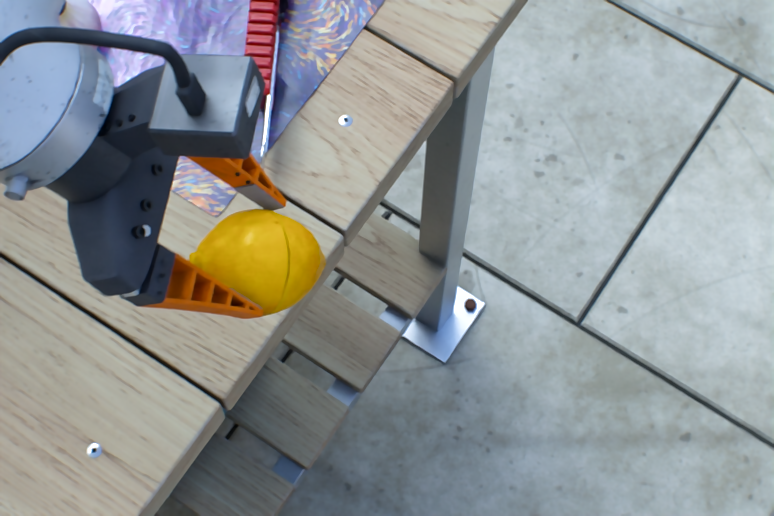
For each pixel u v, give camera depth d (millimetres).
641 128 1891
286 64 959
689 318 1790
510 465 1718
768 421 1741
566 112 1899
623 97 1908
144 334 888
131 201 659
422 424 1736
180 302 688
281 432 1476
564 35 1943
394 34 971
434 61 963
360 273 1544
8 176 623
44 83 598
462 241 1542
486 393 1751
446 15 977
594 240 1829
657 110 1901
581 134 1887
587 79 1918
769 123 1894
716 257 1821
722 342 1778
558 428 1735
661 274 1812
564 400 1749
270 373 1500
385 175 931
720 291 1804
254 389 1494
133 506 848
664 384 1757
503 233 1832
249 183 747
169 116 601
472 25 974
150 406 871
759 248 1826
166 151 614
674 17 1956
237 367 881
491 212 1843
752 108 1902
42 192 924
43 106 600
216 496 1451
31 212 919
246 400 1489
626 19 1953
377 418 1738
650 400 1749
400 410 1742
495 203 1848
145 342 886
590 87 1913
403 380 1757
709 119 1900
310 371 1760
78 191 648
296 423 1480
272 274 740
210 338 888
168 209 920
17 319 892
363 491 1704
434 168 1328
